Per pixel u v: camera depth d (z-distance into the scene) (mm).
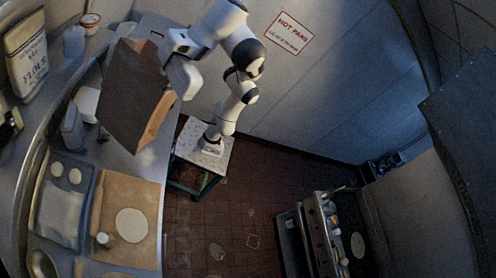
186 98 425
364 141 3400
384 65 1898
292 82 1942
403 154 4118
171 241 1259
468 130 530
